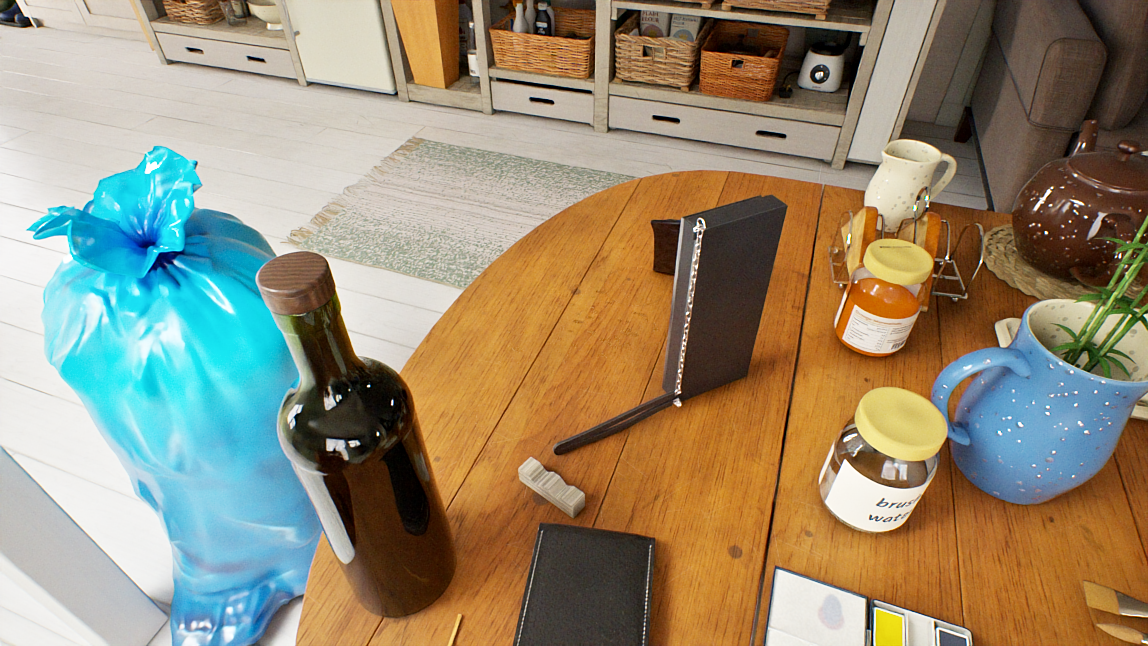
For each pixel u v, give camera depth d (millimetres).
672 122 2614
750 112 2466
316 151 2622
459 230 2164
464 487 541
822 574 480
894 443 439
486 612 461
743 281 539
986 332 681
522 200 2310
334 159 2569
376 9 2731
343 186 2406
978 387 513
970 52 2577
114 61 3418
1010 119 1976
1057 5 1792
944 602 464
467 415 601
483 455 566
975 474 527
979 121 2360
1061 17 1718
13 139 2718
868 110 2314
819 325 690
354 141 2688
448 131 2756
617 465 557
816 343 669
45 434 1527
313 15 2853
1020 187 1850
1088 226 666
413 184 2402
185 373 854
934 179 2424
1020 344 469
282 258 306
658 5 2338
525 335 683
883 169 791
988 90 2319
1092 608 460
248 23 3201
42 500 918
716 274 518
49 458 1474
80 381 857
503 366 649
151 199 927
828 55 2430
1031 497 506
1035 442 471
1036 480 485
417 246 2094
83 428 1540
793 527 510
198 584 1096
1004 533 505
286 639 1168
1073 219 672
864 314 621
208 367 863
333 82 3049
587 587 455
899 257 601
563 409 605
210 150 2633
